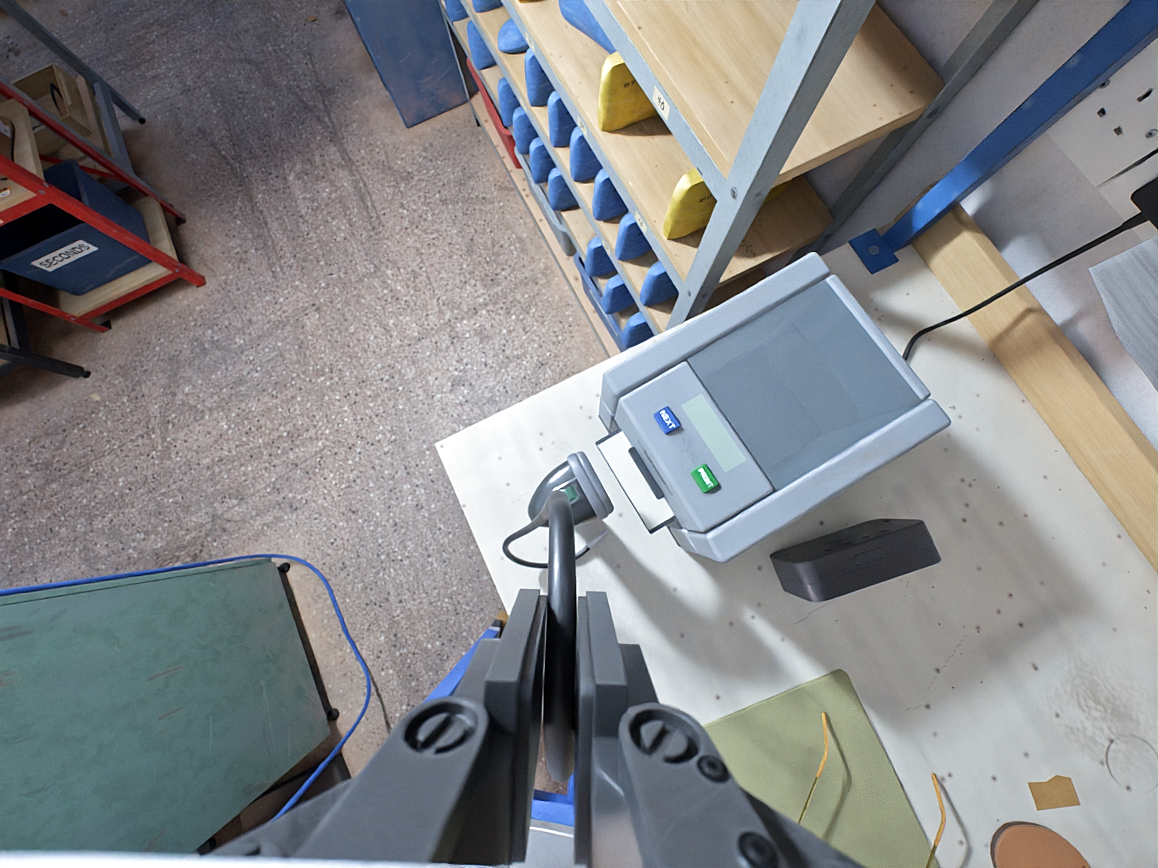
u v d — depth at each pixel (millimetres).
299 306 1561
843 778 409
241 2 1871
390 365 1497
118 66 1839
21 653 695
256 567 1237
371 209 1625
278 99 1753
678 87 435
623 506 475
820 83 311
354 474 1428
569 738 85
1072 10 336
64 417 1527
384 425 1455
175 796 801
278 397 1496
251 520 1417
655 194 639
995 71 396
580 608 84
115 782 730
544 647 87
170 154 1729
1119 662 419
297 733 1109
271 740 1033
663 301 821
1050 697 417
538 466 489
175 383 1529
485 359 1482
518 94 966
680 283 639
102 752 732
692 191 535
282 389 1501
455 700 53
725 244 492
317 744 1151
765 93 334
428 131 1680
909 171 509
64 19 1913
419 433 1443
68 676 737
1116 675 417
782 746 418
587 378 506
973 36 385
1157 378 287
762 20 446
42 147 1486
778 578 440
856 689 428
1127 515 433
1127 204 337
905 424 313
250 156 1705
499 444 496
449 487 1402
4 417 1541
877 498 462
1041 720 414
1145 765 402
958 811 403
